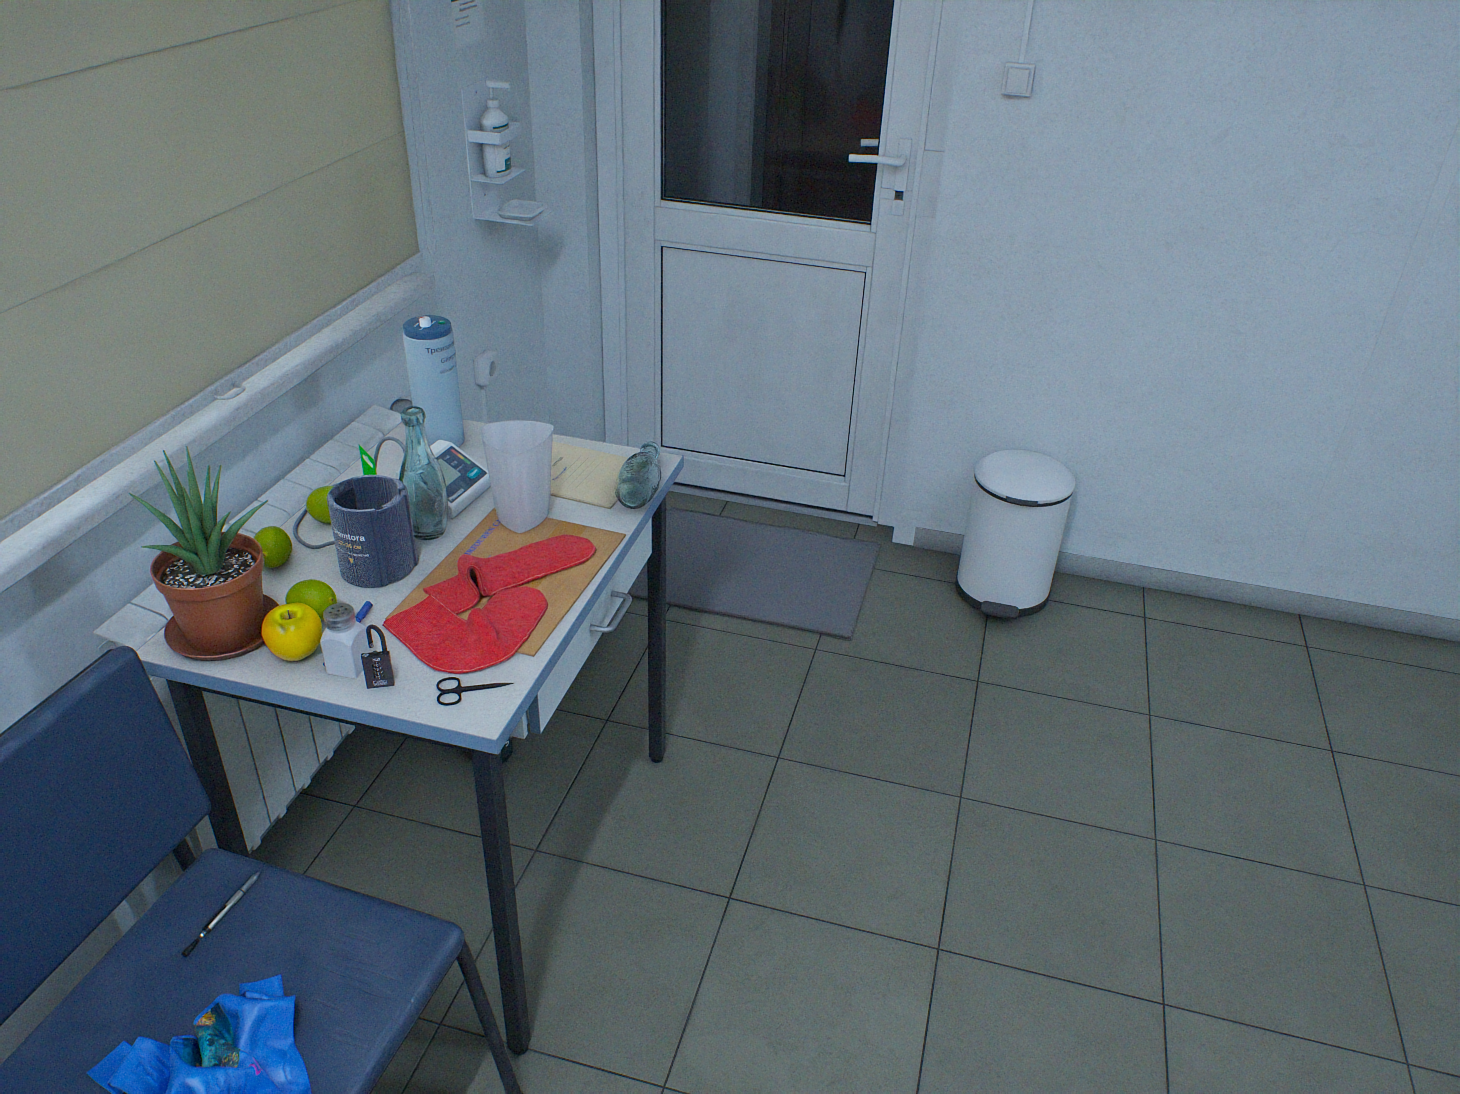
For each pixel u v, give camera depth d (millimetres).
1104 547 3085
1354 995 2050
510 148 2793
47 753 1350
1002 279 2776
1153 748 2574
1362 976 2085
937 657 2820
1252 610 3037
